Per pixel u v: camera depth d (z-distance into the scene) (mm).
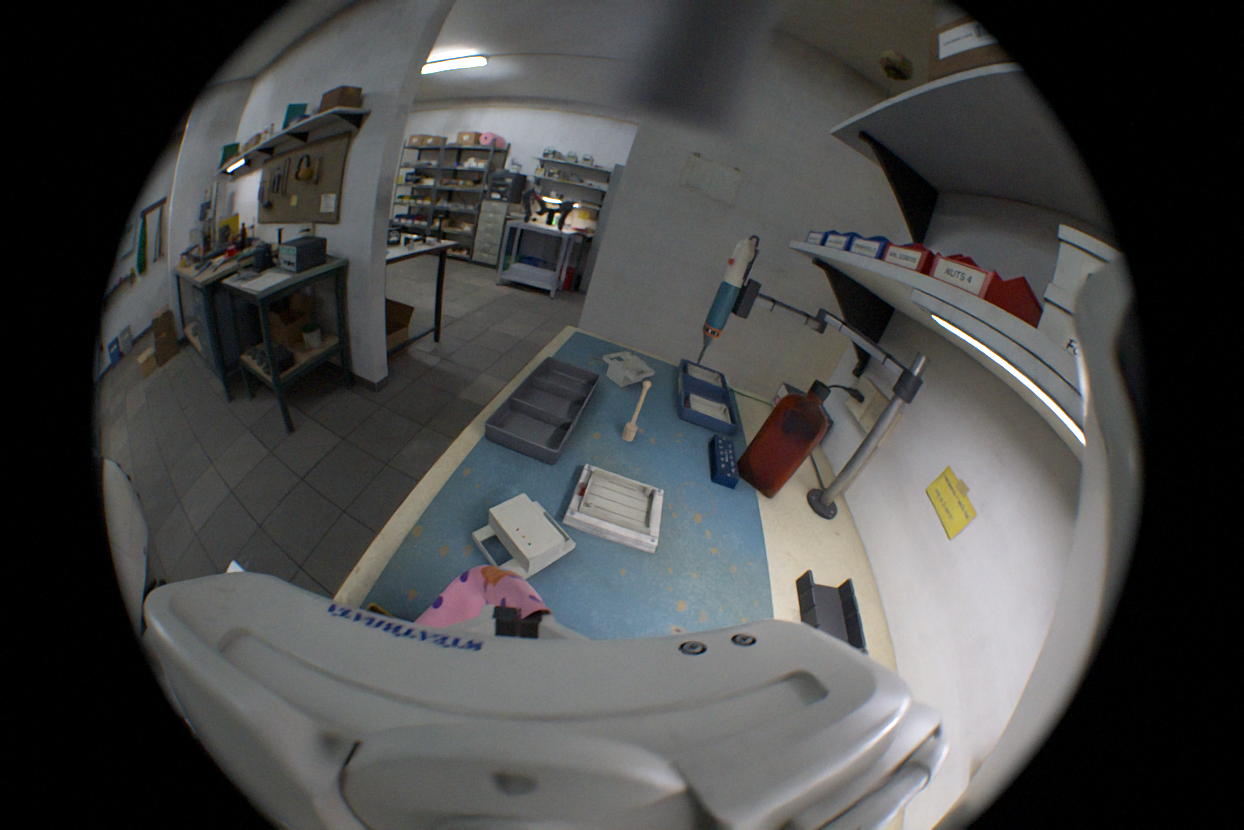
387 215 1205
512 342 2666
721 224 1512
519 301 3486
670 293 1764
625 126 3363
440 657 60
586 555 365
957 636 216
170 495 448
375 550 276
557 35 1384
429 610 188
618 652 79
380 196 1089
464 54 1640
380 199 1100
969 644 187
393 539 295
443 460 408
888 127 312
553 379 637
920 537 376
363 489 1195
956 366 378
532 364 671
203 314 730
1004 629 140
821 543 486
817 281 1550
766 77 985
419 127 3448
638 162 1405
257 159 800
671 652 80
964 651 189
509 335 2753
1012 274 226
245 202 998
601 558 368
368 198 1067
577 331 870
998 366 220
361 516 1094
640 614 322
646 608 330
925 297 230
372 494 1197
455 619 188
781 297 1648
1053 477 140
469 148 3626
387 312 2044
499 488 402
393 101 785
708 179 1393
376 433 1464
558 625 110
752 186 1366
